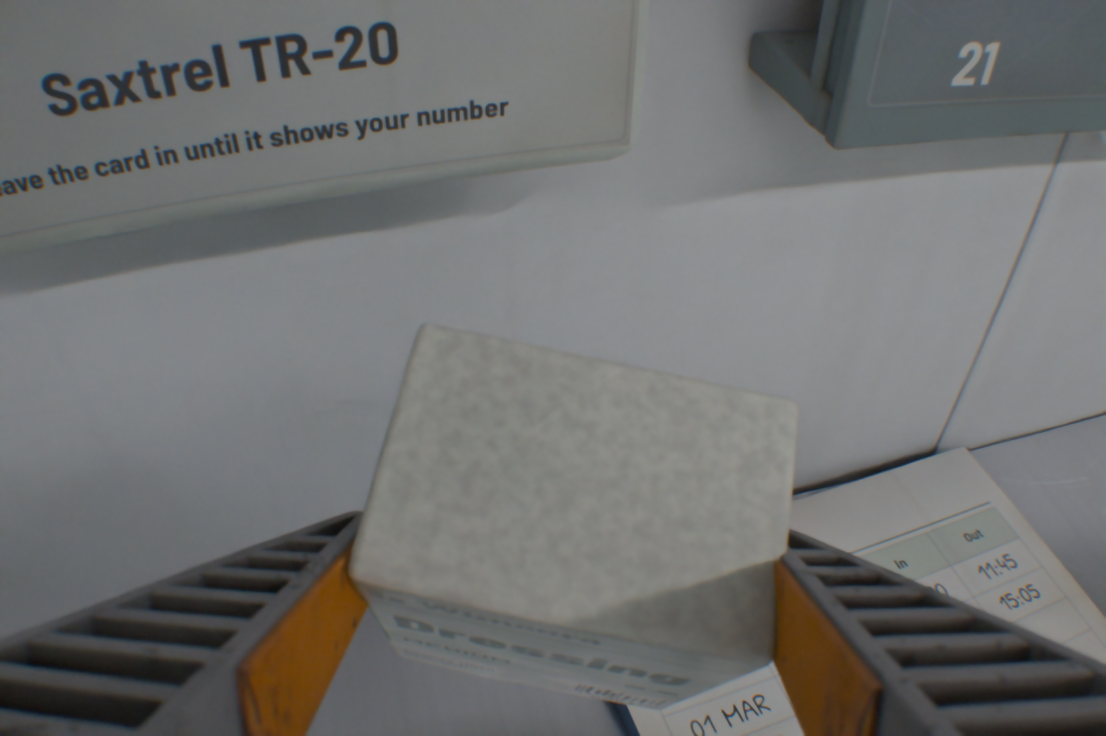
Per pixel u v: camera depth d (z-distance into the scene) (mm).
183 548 327
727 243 296
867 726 84
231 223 240
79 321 246
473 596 123
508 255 275
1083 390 434
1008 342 382
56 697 75
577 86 180
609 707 332
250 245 246
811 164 281
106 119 156
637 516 131
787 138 272
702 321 319
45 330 245
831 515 383
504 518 129
